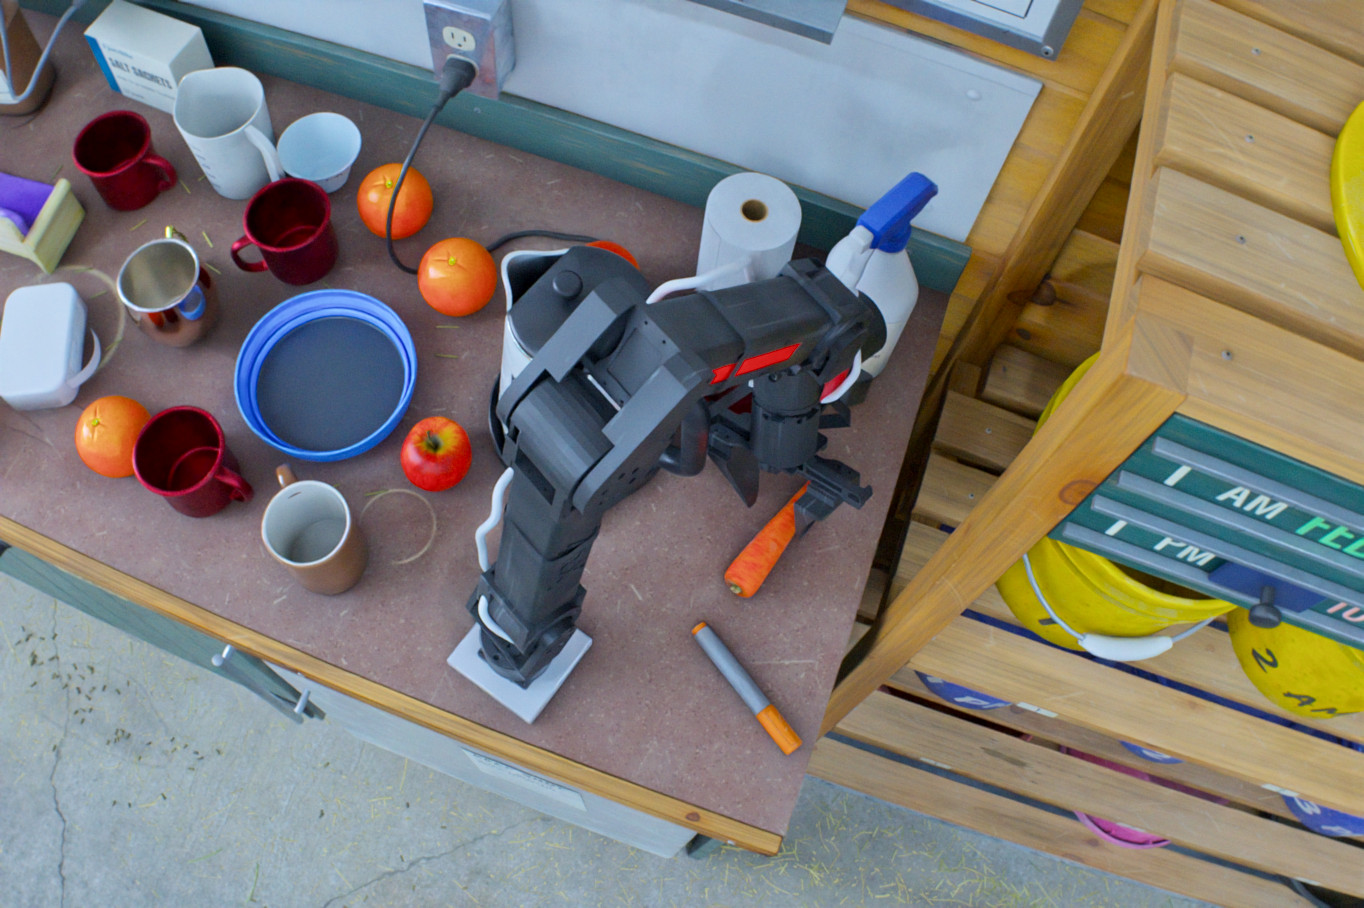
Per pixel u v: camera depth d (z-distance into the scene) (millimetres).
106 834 1747
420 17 1115
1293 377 565
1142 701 1092
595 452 665
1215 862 1844
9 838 1725
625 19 1025
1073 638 1072
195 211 1188
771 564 1050
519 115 1185
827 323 809
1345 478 567
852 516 1098
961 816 1756
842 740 1899
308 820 1789
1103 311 1160
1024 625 1128
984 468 1553
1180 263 589
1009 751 1434
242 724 1842
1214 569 705
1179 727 1084
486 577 882
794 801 987
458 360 1136
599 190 1228
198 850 1752
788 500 1100
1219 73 651
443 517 1070
